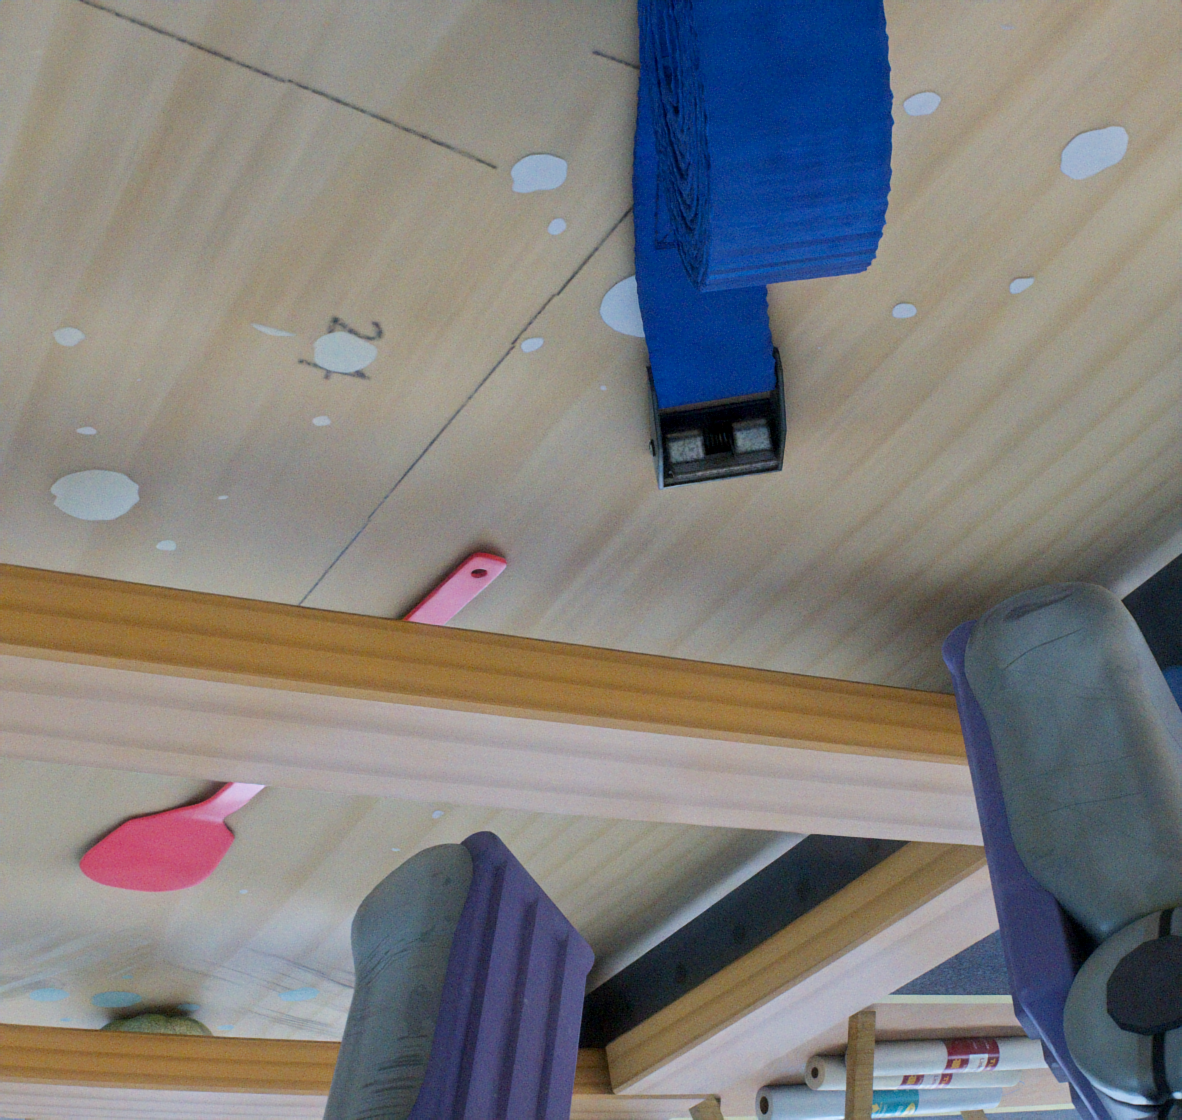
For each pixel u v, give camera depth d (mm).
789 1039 624
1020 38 314
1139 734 110
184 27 286
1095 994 94
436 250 343
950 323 384
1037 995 98
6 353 348
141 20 284
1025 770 111
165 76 295
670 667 408
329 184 323
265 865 577
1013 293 378
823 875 595
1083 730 112
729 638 490
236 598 363
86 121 300
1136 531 473
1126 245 369
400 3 289
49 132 301
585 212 340
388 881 142
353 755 387
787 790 435
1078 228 362
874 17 228
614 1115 681
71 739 364
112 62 290
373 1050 125
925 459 428
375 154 318
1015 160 342
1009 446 429
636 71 310
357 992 134
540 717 385
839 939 553
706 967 647
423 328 362
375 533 422
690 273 280
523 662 389
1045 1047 103
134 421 373
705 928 651
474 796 413
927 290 374
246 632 359
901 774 438
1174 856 101
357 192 326
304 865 581
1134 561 486
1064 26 313
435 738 385
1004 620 123
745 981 593
